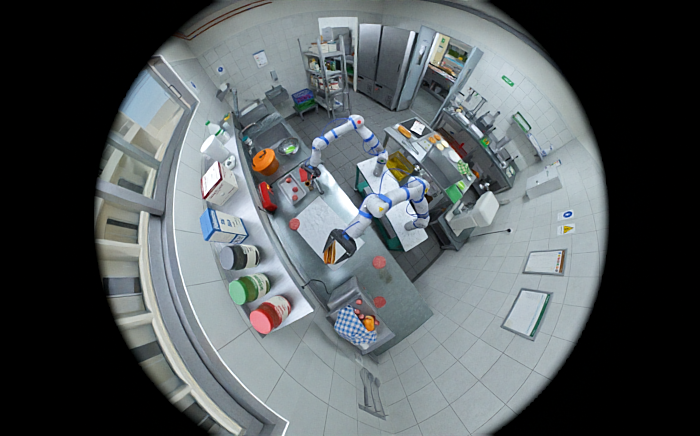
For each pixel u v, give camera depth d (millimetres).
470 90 1150
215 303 226
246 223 404
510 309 352
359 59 1804
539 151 667
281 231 1048
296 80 1757
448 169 1020
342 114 2545
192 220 285
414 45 967
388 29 834
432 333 711
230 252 260
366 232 1049
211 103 657
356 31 1123
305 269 981
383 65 1613
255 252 349
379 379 537
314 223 1063
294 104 2275
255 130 1356
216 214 280
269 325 222
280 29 630
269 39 714
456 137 2128
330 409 180
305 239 1034
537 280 290
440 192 1708
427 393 281
